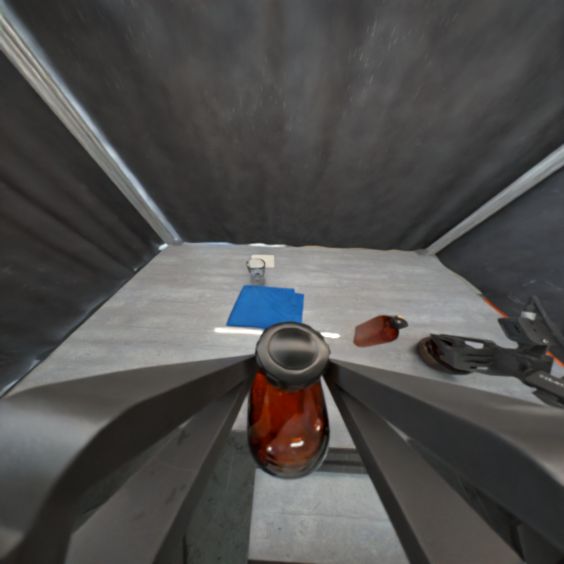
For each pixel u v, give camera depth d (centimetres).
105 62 38.3
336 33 33.4
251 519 26.9
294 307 59.3
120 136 50.2
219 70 38.8
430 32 33.0
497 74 37.2
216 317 56.0
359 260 83.6
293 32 34.0
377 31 33.4
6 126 36.8
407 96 40.7
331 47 34.8
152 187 64.2
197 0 31.4
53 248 45.7
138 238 71.9
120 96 43.1
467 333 53.6
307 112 43.7
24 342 41.1
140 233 74.4
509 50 34.5
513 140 47.4
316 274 74.5
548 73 36.8
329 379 6.8
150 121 47.4
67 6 32.3
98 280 57.5
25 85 39.3
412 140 48.7
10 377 39.5
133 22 33.4
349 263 81.5
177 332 51.5
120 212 64.5
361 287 68.8
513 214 59.0
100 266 58.7
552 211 50.6
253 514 27.3
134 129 49.0
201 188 64.7
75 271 50.6
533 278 54.2
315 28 32.9
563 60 35.3
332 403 38.8
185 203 71.4
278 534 26.0
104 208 57.5
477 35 33.3
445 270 79.0
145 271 73.2
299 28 33.4
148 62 37.8
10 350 40.3
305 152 51.7
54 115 44.5
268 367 5.7
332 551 25.0
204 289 65.7
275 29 33.7
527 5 30.3
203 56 37.0
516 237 58.2
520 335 22.4
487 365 25.6
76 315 52.2
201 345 48.5
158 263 77.8
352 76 38.8
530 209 54.9
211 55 37.0
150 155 55.0
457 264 76.0
